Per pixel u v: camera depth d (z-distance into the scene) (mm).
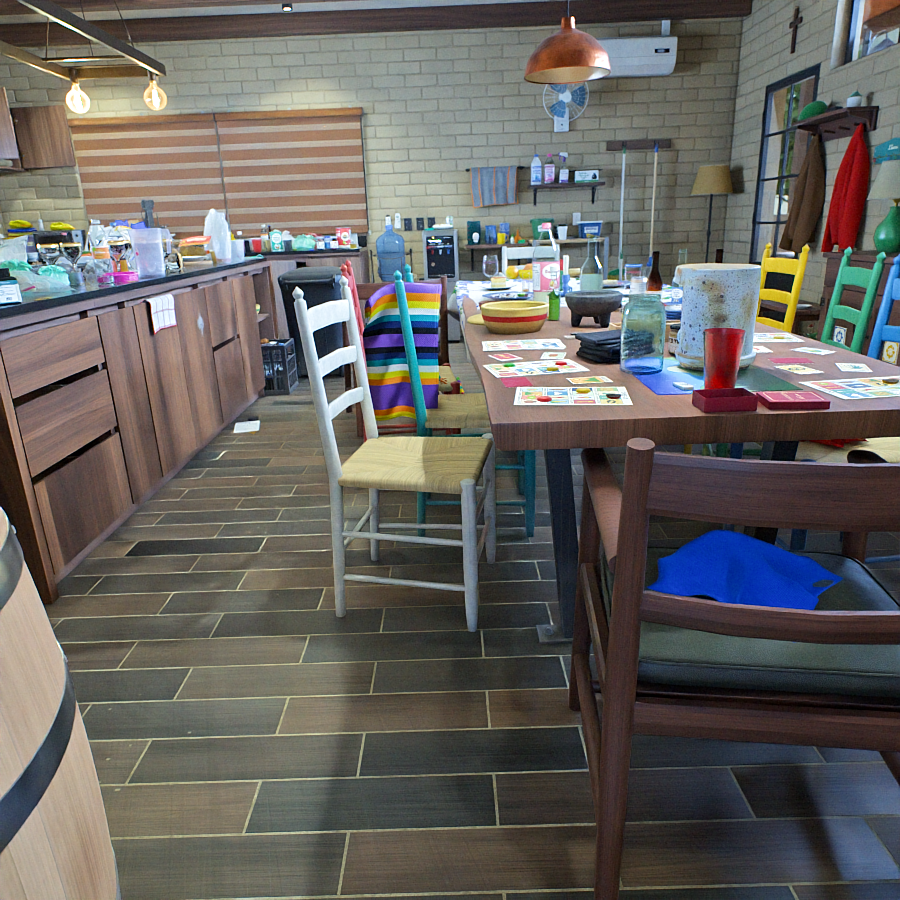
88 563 2437
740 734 1019
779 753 1466
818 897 1157
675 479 847
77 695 1738
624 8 5919
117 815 1374
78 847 715
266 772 1468
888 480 783
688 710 1022
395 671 1782
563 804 1359
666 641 1089
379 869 1237
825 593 1198
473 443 2141
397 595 2148
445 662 1811
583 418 1251
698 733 1029
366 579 1983
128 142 6369
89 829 749
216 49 6179
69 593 2238
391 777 1442
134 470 2753
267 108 6329
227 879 1229
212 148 6385
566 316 2557
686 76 6251
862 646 1056
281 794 1409
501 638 1906
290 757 1507
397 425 2982
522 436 1249
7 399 1984
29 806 633
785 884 1182
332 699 1686
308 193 6508
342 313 2080
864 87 4388
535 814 1338
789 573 1248
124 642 1956
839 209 4488
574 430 1245
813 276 5081
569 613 1854
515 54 6192
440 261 6473
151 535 2644
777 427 1244
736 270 1480
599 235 6470
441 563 2339
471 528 1834
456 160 6470
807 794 1361
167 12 5816
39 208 6599
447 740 1538
